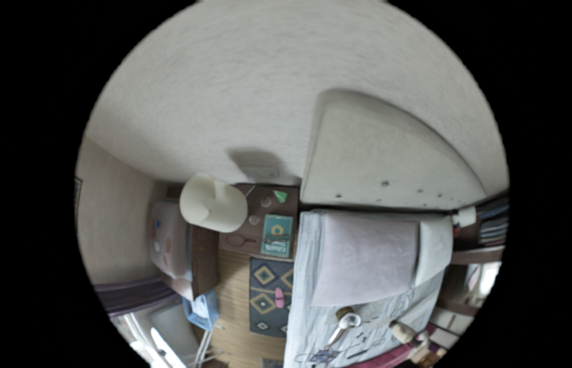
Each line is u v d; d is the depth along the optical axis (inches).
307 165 12.54
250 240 24.25
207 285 30.65
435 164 6.53
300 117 9.99
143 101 3.52
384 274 16.07
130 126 5.01
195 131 10.97
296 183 26.58
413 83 3.26
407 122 4.82
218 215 12.98
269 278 41.04
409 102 5.03
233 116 9.75
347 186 15.57
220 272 41.47
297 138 13.00
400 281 15.32
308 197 23.38
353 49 3.06
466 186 6.22
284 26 2.14
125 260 10.69
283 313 36.71
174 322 18.48
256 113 9.62
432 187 10.79
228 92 6.96
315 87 6.74
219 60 3.89
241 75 5.62
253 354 27.69
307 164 12.35
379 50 2.36
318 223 24.15
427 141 5.15
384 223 19.88
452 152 4.59
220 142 13.72
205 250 33.38
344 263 17.50
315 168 12.52
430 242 17.51
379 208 27.13
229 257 43.31
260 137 13.11
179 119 8.41
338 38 2.58
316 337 16.97
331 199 22.86
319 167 12.19
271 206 26.00
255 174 22.44
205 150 15.22
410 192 13.84
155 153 13.53
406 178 10.39
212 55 3.28
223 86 6.27
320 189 18.26
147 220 24.76
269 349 29.78
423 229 19.77
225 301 37.75
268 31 2.44
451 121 3.31
